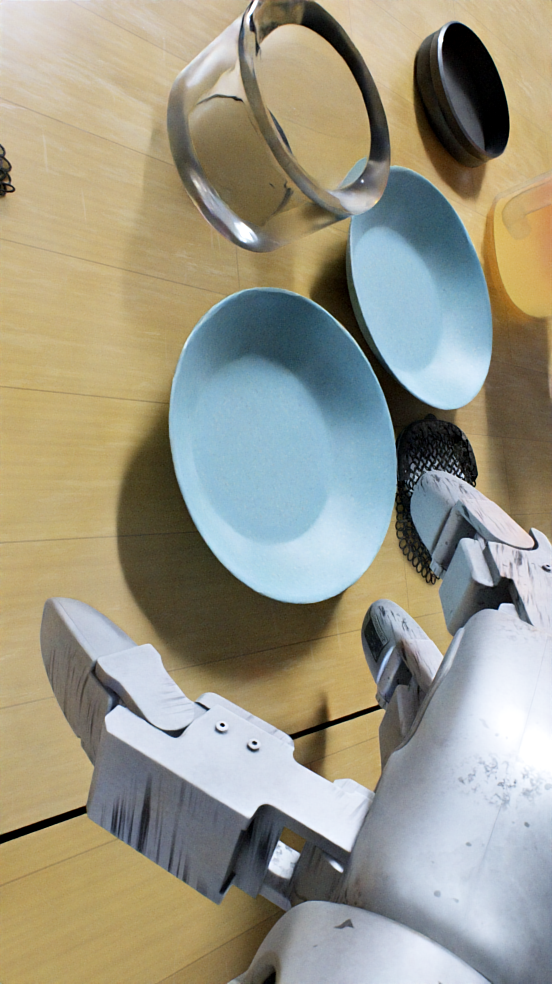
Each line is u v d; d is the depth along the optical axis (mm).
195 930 235
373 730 309
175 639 244
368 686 311
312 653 290
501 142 444
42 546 216
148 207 260
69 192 238
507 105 447
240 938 247
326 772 286
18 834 202
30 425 218
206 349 256
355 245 337
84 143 245
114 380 241
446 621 201
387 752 223
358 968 100
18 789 202
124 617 232
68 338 231
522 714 139
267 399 284
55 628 176
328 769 287
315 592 267
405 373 352
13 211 223
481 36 472
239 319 266
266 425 282
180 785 140
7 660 204
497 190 460
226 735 152
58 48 243
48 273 229
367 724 307
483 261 435
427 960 102
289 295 275
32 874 201
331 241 333
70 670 168
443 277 385
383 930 105
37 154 232
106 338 241
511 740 134
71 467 226
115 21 261
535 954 113
